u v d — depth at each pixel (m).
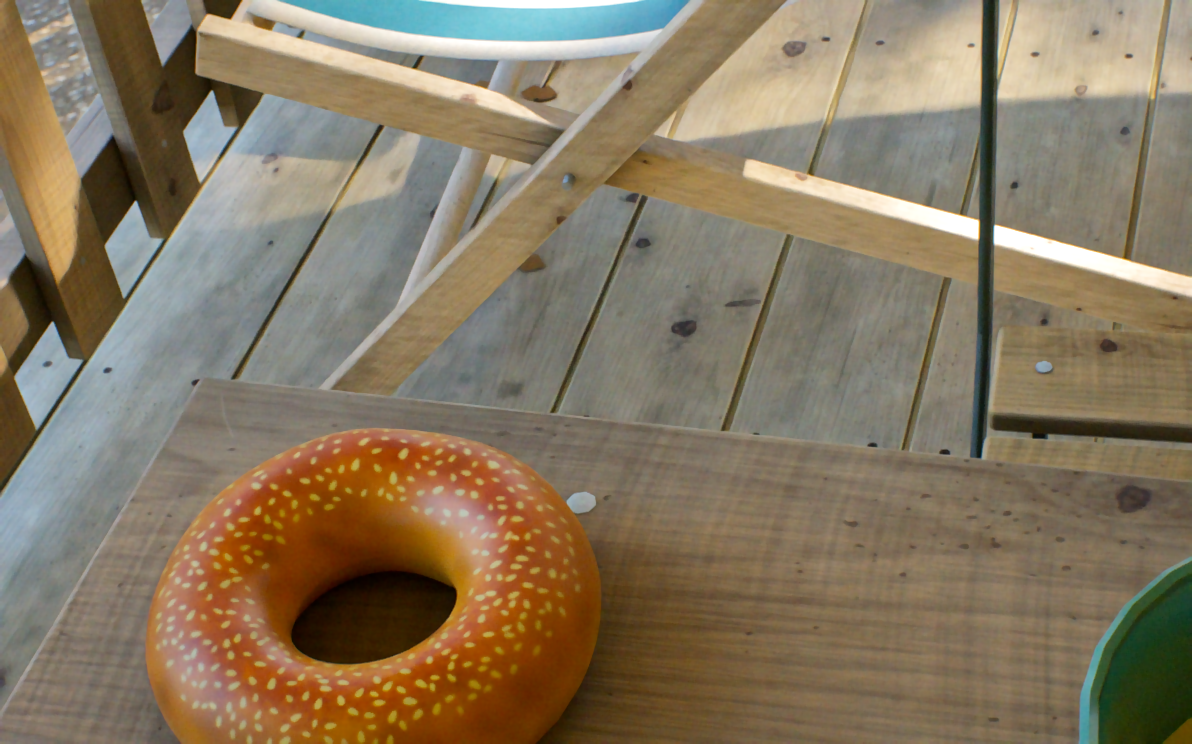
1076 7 1.971
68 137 1.699
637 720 0.469
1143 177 1.781
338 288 1.800
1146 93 1.859
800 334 1.682
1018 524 0.498
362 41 1.461
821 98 1.915
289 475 0.492
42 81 1.555
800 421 1.608
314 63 1.433
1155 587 0.369
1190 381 0.939
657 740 0.464
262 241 1.863
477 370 1.699
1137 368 0.950
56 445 1.696
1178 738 0.388
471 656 0.446
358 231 1.856
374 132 1.967
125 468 1.666
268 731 0.442
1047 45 1.932
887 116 1.883
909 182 1.809
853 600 0.487
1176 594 0.373
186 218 1.903
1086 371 0.952
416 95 1.433
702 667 0.478
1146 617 0.369
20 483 1.668
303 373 1.723
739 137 1.887
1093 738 0.348
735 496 0.516
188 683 0.454
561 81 1.989
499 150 1.452
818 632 0.481
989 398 0.952
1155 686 0.377
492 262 1.491
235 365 1.742
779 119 1.899
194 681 0.453
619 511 0.518
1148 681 0.375
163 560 0.525
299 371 1.726
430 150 1.933
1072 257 1.423
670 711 0.470
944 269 1.442
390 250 1.830
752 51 1.985
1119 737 0.366
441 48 1.458
